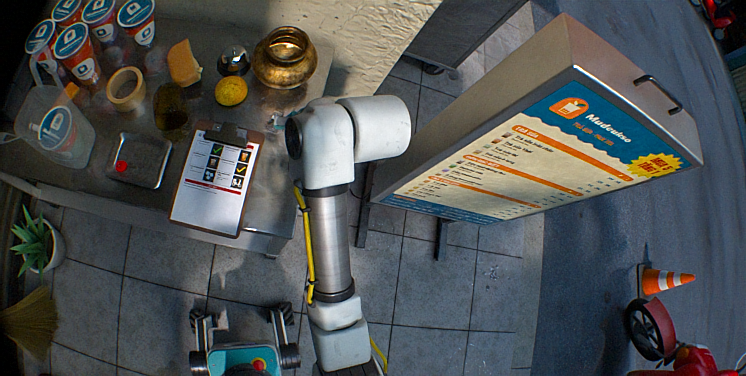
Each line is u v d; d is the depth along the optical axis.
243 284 1.395
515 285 1.862
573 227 2.098
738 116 5.161
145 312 1.214
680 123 0.582
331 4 0.710
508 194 1.046
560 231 2.048
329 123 0.370
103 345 1.103
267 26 0.790
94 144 0.600
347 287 0.459
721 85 4.859
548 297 1.937
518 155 0.778
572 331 1.973
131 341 1.163
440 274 1.715
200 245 1.354
